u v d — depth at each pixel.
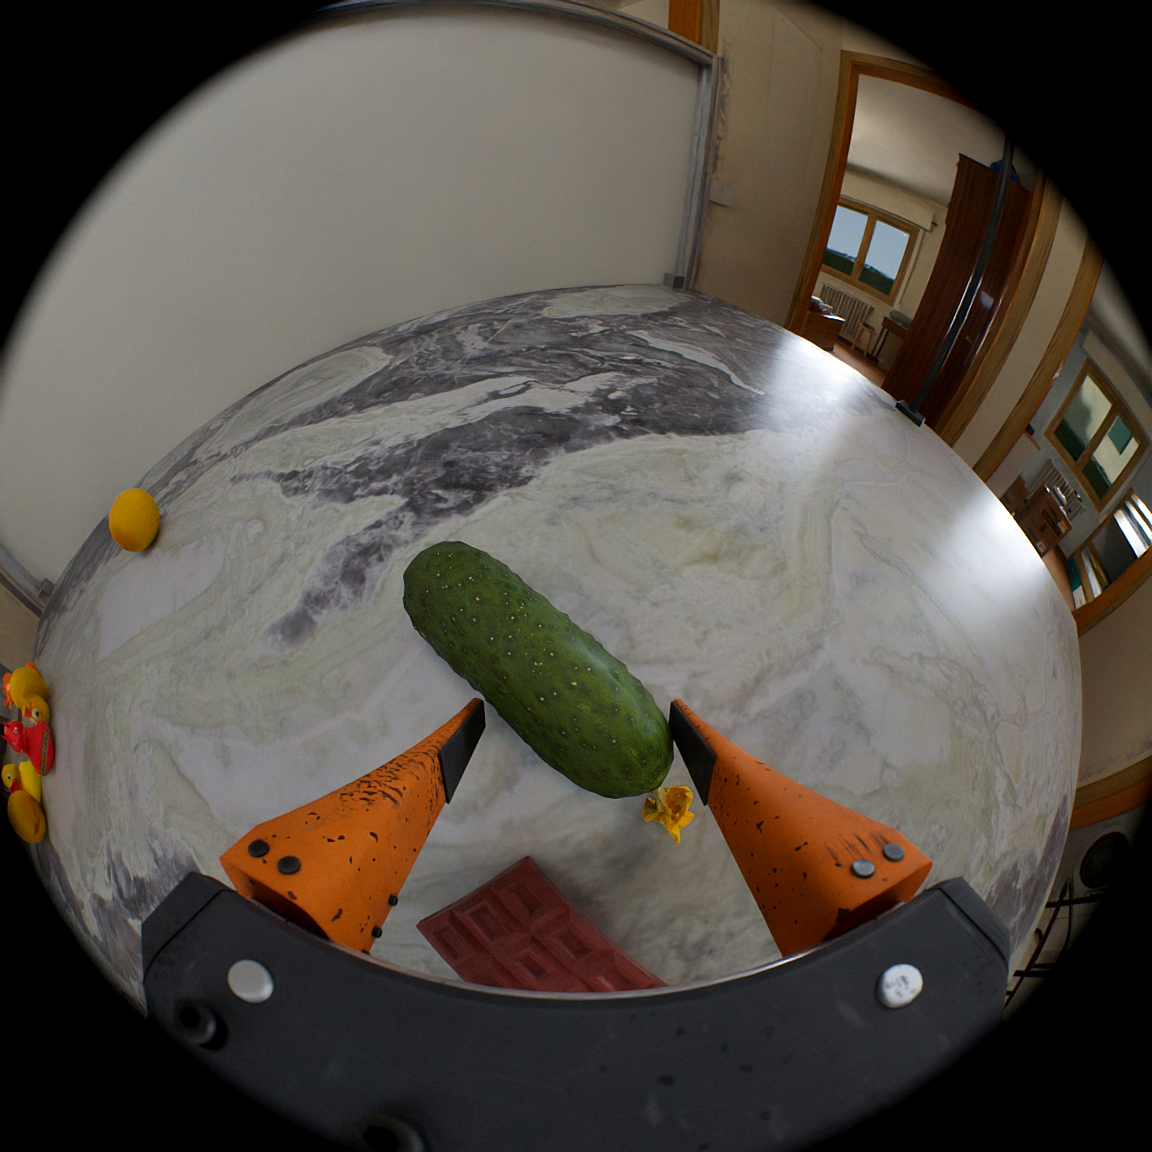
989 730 0.121
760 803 0.058
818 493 0.239
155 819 0.072
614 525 0.209
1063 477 1.123
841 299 2.982
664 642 0.168
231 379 0.335
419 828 0.065
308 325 0.372
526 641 0.117
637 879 0.108
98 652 0.117
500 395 0.295
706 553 0.199
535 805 0.126
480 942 0.083
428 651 0.162
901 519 0.233
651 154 0.360
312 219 0.233
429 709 0.146
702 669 0.161
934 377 0.314
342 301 0.379
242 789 0.107
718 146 0.417
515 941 0.085
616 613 0.177
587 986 0.073
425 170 0.263
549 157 0.322
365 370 0.355
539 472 0.233
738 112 0.299
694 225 0.522
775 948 0.080
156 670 0.130
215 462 0.267
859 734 0.137
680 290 0.656
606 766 0.102
